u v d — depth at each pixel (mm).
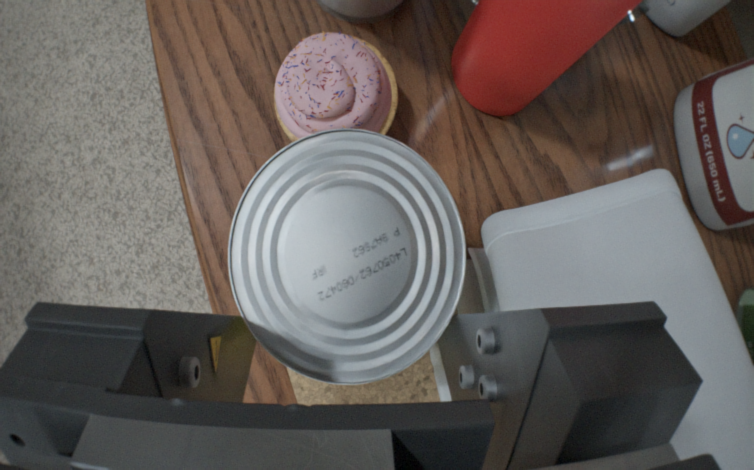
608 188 196
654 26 283
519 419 85
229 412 55
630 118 272
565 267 189
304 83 197
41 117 1009
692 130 254
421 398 237
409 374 238
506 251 200
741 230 273
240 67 252
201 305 1001
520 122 263
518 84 217
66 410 52
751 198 217
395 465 58
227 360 124
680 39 284
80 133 1015
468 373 119
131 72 1044
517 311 89
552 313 76
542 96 267
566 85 269
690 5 245
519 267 193
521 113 264
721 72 231
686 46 284
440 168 256
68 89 1024
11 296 952
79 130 1016
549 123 265
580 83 271
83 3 1052
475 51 222
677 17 261
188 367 86
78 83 1028
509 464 90
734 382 135
